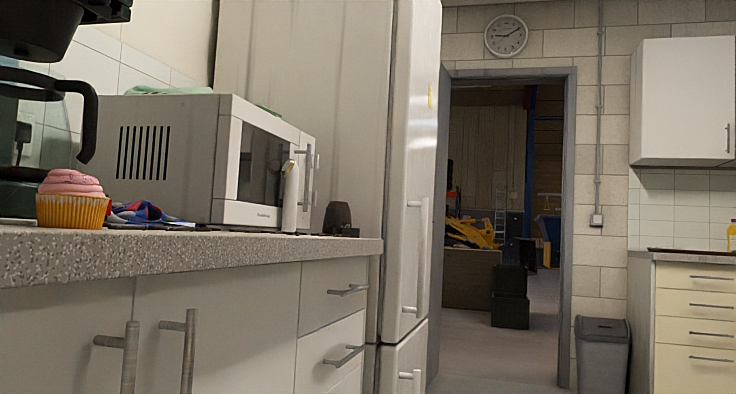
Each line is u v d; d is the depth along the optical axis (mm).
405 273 1525
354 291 1152
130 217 809
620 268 3397
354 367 1333
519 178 20404
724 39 3057
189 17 1587
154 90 1162
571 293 3445
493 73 3698
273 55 1622
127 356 468
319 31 1590
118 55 1298
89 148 667
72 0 678
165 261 515
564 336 3434
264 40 1635
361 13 1560
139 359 543
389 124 1521
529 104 20162
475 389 3281
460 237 16085
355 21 1562
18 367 407
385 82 1522
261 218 1158
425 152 1813
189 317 560
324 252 965
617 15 3534
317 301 1053
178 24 1536
